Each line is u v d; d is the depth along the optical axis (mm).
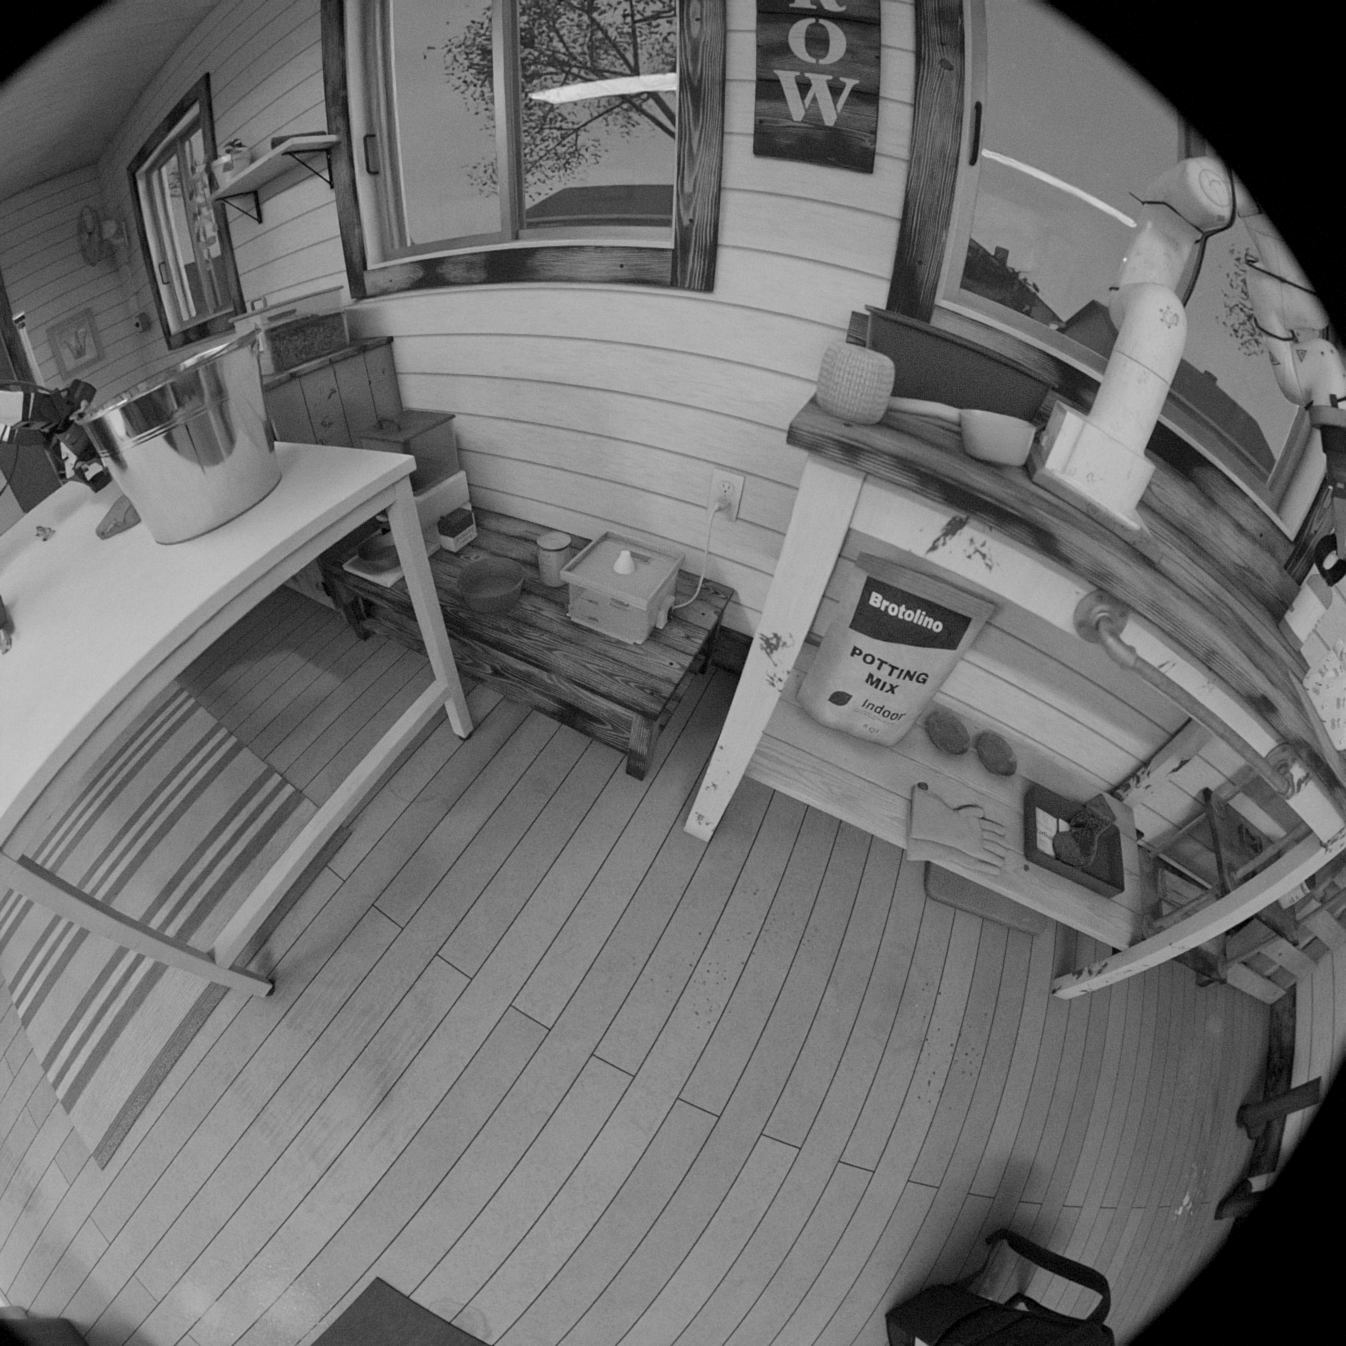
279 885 753
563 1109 698
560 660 1005
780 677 627
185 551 550
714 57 320
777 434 844
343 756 1181
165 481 483
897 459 343
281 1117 640
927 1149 559
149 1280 286
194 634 480
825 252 544
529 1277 478
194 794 1091
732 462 940
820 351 682
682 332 788
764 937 892
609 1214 565
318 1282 417
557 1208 574
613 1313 425
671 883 976
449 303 958
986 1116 568
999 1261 319
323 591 1389
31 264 832
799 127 378
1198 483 341
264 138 653
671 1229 538
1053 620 358
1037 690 828
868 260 515
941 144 282
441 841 1041
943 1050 687
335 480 641
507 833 1054
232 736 1214
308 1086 690
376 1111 676
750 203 536
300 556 585
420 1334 369
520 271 812
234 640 1479
